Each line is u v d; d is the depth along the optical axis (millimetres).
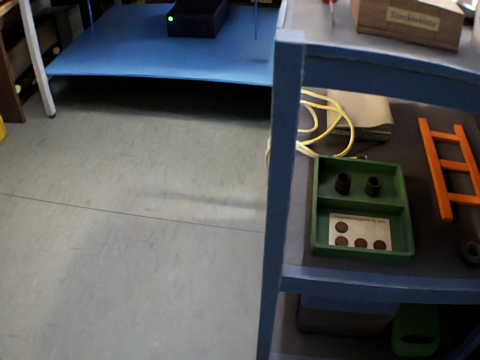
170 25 1771
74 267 1201
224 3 1869
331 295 602
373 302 744
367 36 381
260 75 1534
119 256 1233
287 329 888
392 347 824
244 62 1611
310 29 388
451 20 347
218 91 1883
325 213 676
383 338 855
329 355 836
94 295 1132
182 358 999
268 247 543
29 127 1741
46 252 1239
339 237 635
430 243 627
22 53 1792
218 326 1067
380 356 823
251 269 1197
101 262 1216
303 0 453
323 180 732
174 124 1707
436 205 686
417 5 348
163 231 1303
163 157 1558
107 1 2896
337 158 735
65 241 1273
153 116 1753
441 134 818
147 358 997
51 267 1198
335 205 677
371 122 806
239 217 1341
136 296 1133
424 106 915
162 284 1163
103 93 1910
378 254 586
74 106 1841
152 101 1838
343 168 747
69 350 1000
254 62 1610
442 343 825
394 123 862
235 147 1592
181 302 1120
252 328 1061
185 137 1642
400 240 630
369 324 805
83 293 1135
